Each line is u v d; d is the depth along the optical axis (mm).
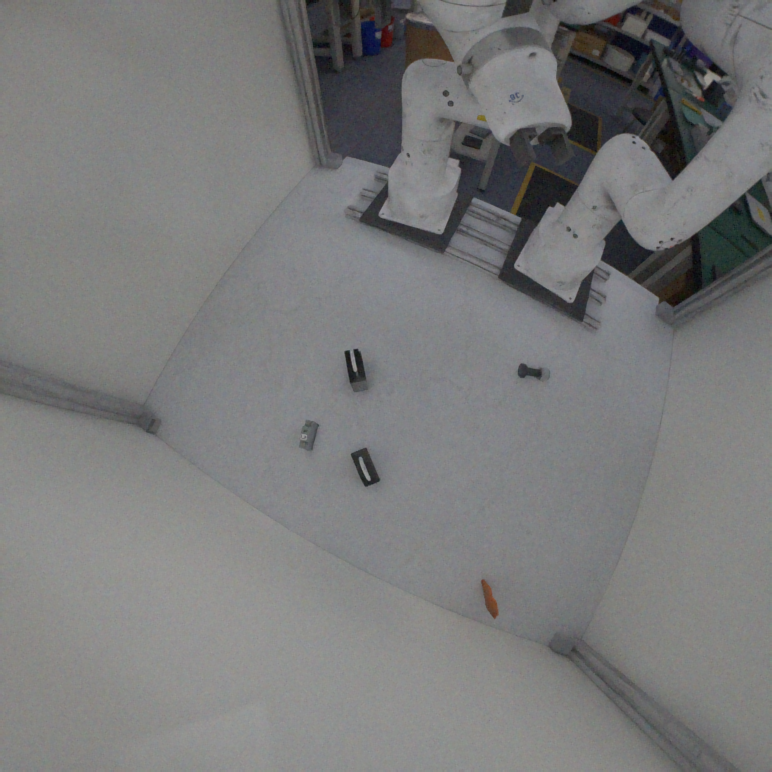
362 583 382
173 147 317
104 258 315
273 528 418
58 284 268
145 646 119
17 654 64
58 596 106
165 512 279
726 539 238
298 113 481
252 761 86
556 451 464
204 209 433
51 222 225
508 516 444
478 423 480
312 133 541
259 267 563
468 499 453
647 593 317
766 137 102
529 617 401
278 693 139
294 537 428
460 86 283
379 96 1900
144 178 307
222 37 259
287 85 412
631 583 357
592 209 338
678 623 241
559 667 311
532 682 255
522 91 155
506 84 157
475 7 118
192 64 256
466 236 560
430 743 136
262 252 571
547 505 444
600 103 1941
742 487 245
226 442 486
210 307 547
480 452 469
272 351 520
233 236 531
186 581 199
